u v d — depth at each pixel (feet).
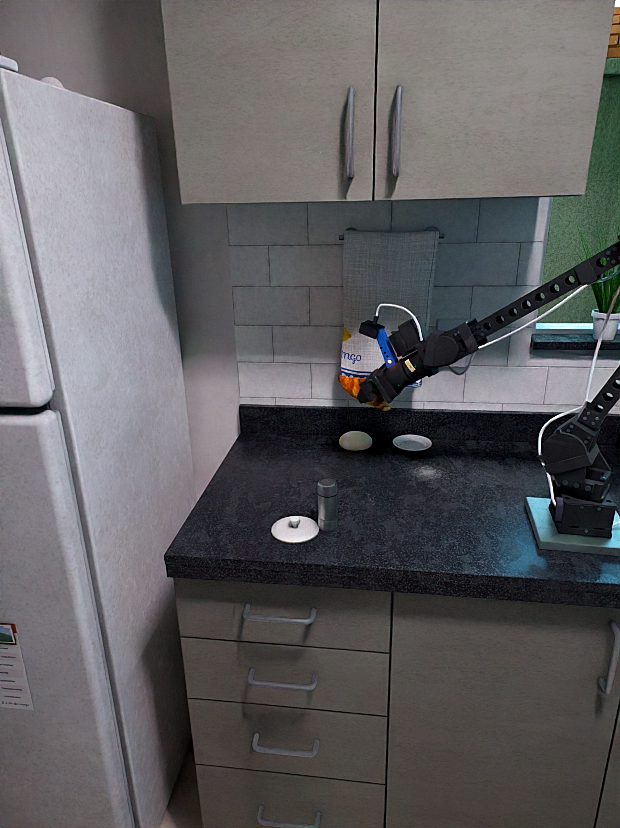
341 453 4.755
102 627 3.730
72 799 4.009
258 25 3.178
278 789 4.169
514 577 3.200
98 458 3.528
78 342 3.265
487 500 3.989
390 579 3.311
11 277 2.708
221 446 5.368
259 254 4.665
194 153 3.455
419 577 3.280
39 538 3.231
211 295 4.856
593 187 7.696
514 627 3.409
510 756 3.773
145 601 4.305
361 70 3.190
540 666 3.486
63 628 3.454
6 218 2.641
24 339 2.815
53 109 2.987
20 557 3.298
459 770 3.876
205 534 3.655
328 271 4.643
